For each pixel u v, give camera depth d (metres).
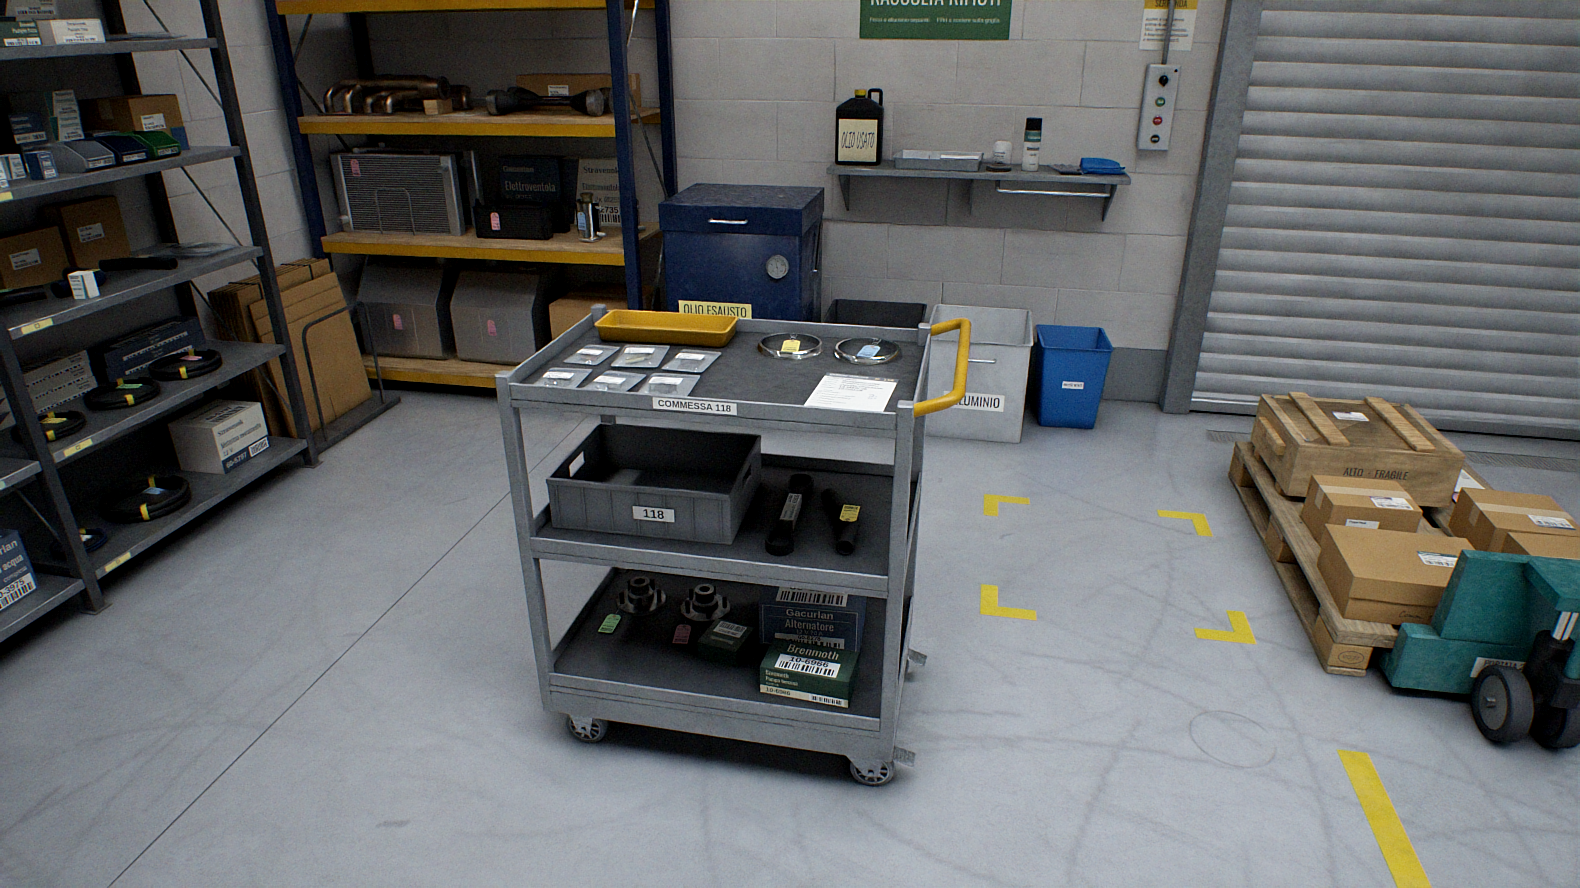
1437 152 3.438
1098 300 3.999
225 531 3.094
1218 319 3.862
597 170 4.049
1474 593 2.157
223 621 2.625
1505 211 3.471
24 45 2.340
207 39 2.866
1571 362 3.639
